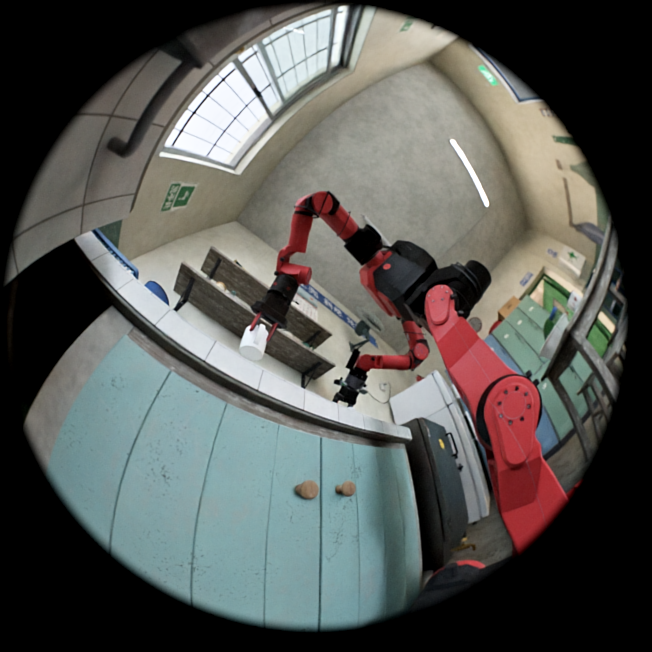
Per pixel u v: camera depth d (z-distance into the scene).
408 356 0.712
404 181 1.610
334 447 0.303
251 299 1.140
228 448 0.182
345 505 0.205
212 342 0.264
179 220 0.855
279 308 0.526
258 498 0.150
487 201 1.490
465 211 1.684
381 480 0.299
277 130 0.896
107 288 0.151
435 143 1.197
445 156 1.277
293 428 0.300
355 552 0.117
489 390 0.199
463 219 1.761
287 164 1.565
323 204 0.482
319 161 1.547
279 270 0.594
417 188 1.637
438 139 1.146
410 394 1.455
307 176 1.659
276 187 1.731
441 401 1.157
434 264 0.530
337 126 1.258
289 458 0.230
